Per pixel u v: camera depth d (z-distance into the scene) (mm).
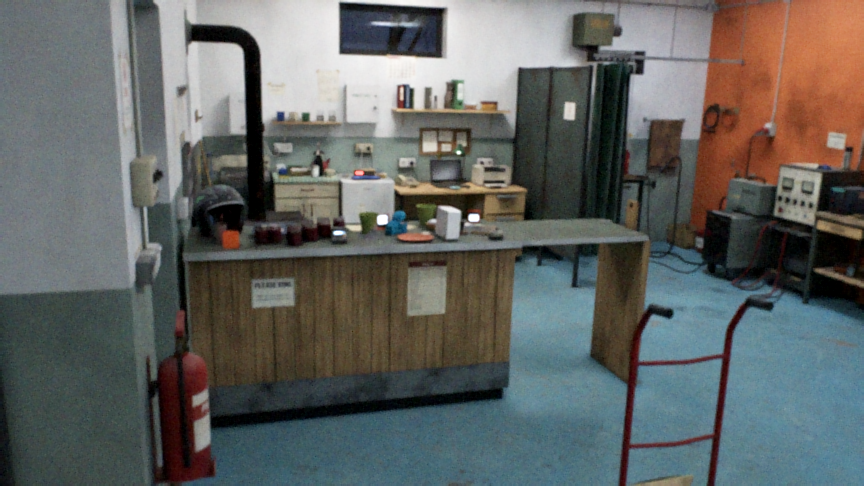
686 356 4779
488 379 3974
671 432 3717
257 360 3581
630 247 4208
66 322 1863
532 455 3447
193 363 2170
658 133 7900
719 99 7807
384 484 3163
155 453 2249
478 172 7087
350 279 3621
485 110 7172
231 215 3785
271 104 6766
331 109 6933
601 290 4562
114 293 1880
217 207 3789
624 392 4188
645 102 7867
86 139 1778
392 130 7148
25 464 1916
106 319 1889
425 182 7281
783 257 6614
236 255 3382
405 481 3191
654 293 6222
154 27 2974
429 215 4097
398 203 7274
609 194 6192
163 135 3079
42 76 1719
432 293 3761
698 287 6451
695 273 6937
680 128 7963
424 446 3502
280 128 6839
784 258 6367
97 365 1910
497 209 6968
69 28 1712
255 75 4867
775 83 6994
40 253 1808
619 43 7620
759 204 6515
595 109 5950
